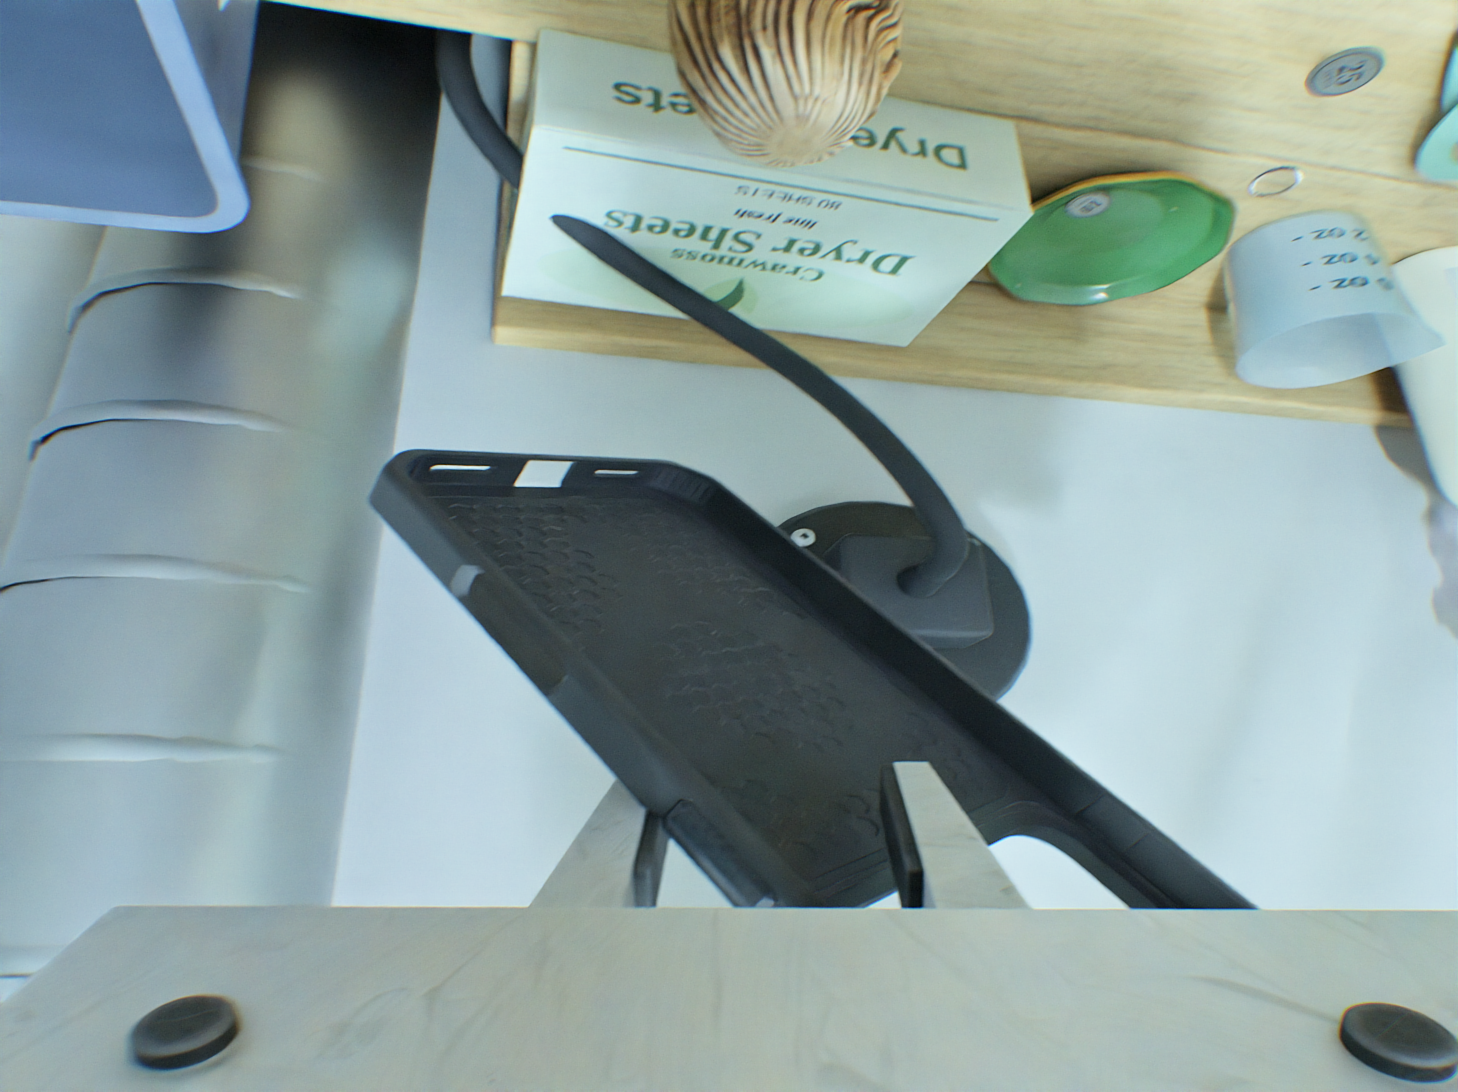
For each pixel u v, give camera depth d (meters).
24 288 0.409
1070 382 0.491
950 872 0.123
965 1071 0.062
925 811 0.139
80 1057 0.064
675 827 0.136
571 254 0.397
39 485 0.295
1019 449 0.487
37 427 0.305
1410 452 0.545
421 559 0.172
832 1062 0.062
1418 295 0.482
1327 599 0.490
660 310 0.437
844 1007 0.068
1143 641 0.456
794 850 0.147
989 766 0.190
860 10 0.238
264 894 0.263
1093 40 0.361
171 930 0.077
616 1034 0.065
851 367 0.470
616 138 0.336
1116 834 0.182
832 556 0.388
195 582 0.278
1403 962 0.071
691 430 0.451
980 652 0.399
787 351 0.389
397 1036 0.065
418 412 0.425
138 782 0.253
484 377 0.439
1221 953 0.073
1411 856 0.439
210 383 0.303
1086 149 0.416
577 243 0.383
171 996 0.070
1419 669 0.484
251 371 0.308
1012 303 0.504
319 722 0.292
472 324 0.449
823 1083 0.061
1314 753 0.451
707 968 0.072
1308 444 0.531
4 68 0.278
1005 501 0.472
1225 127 0.405
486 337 0.448
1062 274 0.489
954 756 0.188
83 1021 0.067
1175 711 0.444
